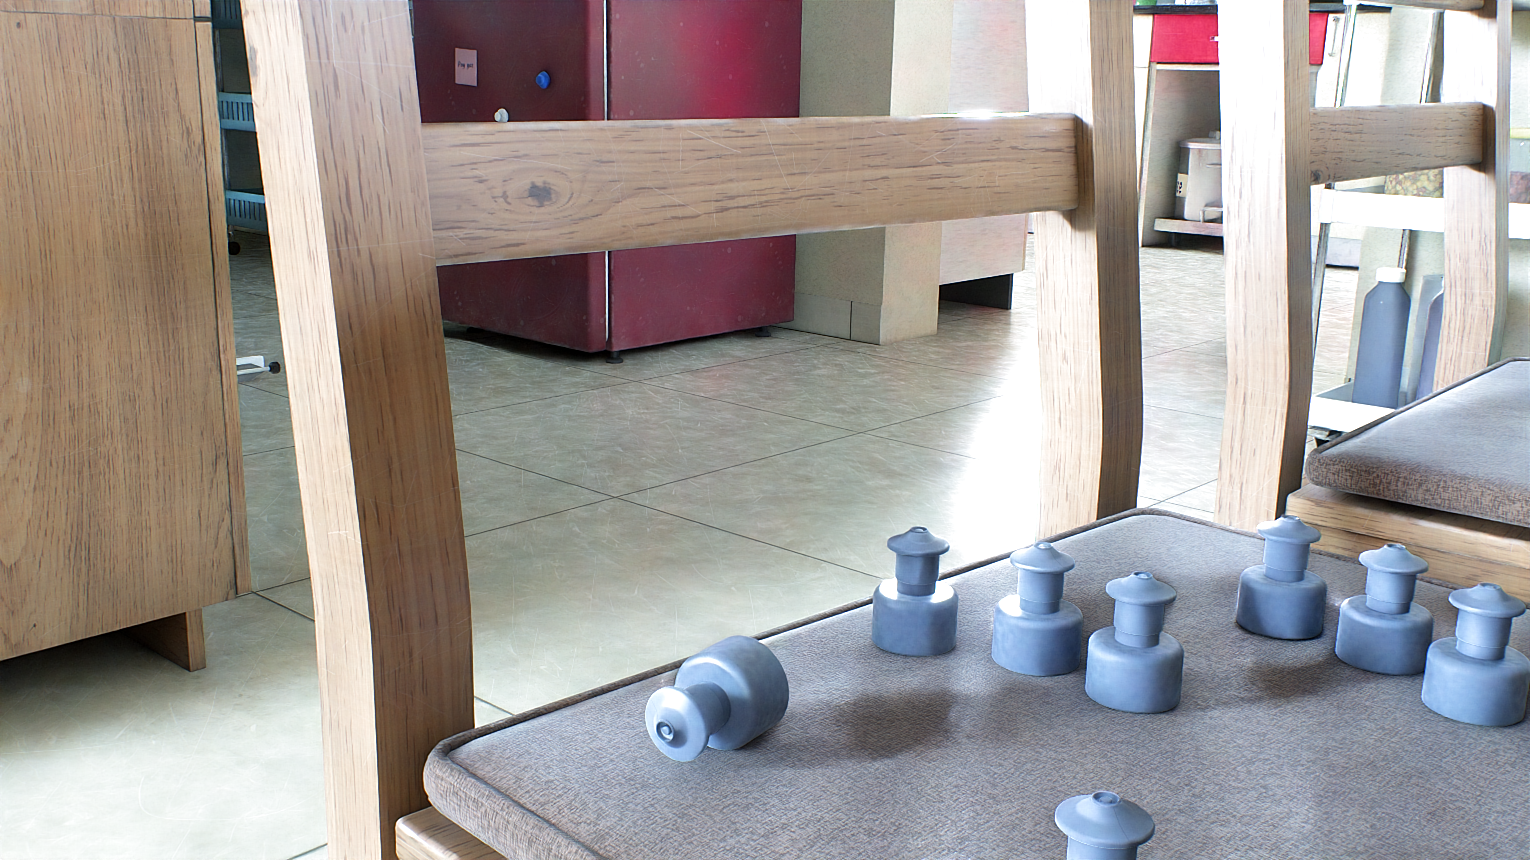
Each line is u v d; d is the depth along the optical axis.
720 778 0.443
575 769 0.453
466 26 3.272
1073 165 0.711
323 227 0.444
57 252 1.437
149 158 1.486
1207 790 0.445
